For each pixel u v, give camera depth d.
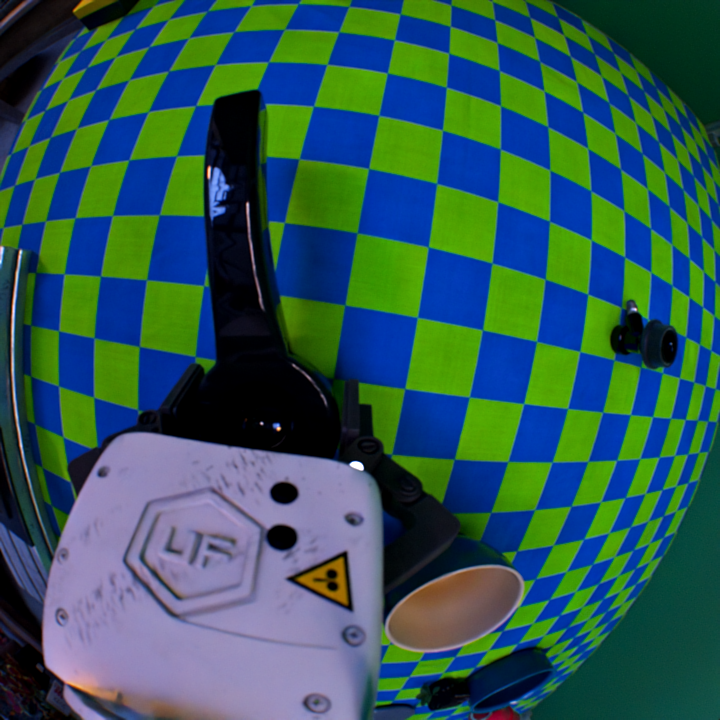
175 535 0.070
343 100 0.177
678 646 0.143
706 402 0.245
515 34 0.173
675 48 0.103
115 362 0.187
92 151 0.161
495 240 0.198
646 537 0.262
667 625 0.194
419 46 0.173
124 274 0.180
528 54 0.177
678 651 0.135
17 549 0.156
